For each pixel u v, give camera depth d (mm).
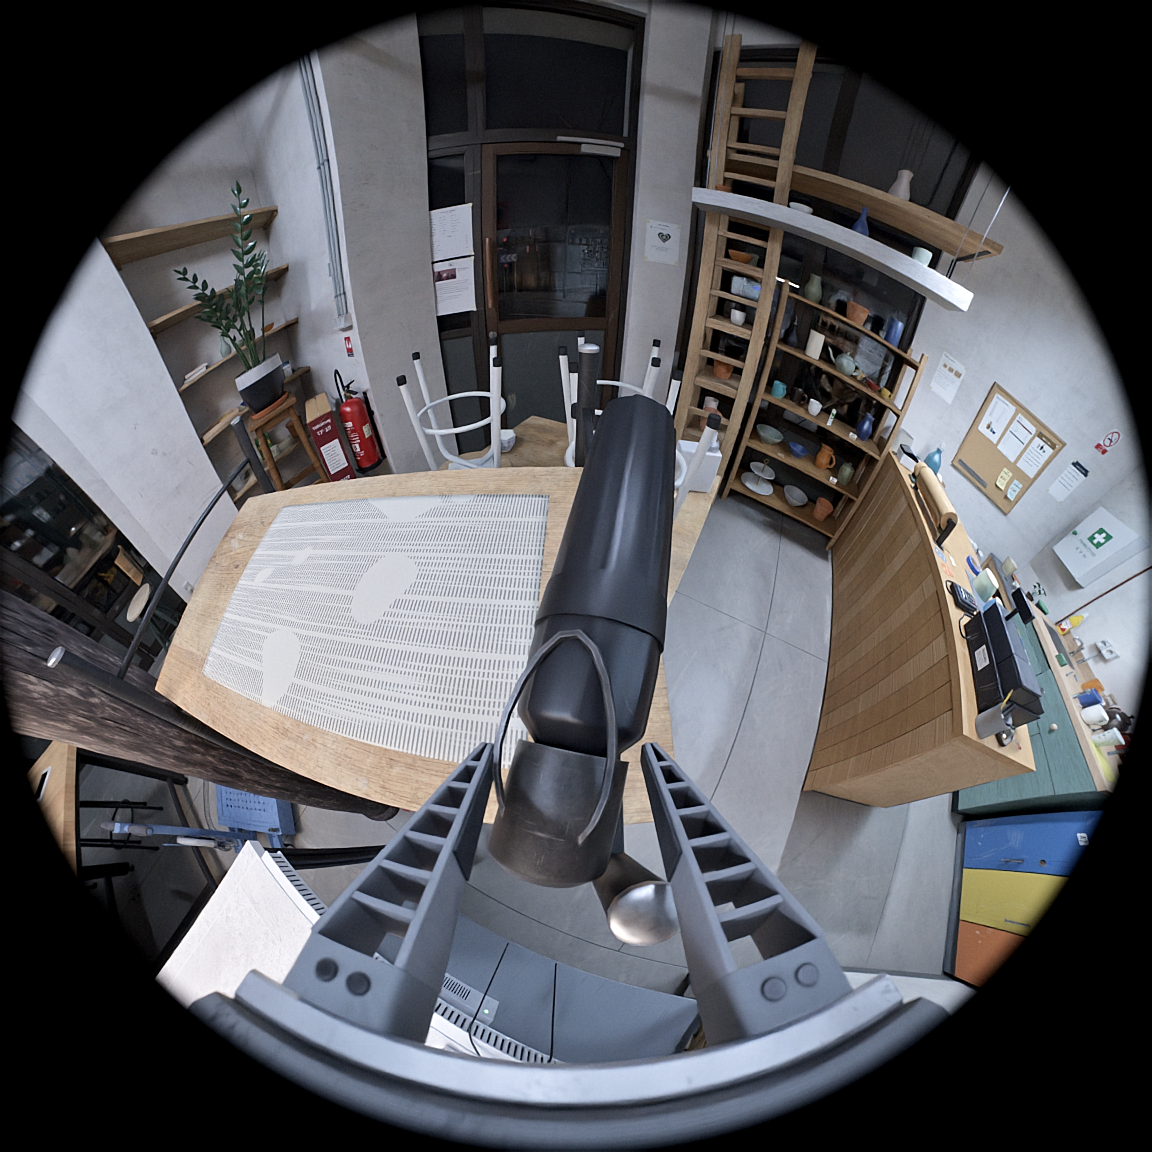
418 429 863
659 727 260
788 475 2166
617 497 142
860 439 1466
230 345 953
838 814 961
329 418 1253
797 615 1690
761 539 2054
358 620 311
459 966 491
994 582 573
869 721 878
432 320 1443
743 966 538
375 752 232
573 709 102
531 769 97
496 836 89
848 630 1394
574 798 90
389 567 356
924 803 814
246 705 229
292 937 172
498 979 473
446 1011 163
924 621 755
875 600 1205
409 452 1834
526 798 92
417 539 383
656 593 127
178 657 236
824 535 2125
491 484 447
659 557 135
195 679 226
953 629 567
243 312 707
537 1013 377
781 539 2066
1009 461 725
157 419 602
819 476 1737
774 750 1234
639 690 109
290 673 264
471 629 313
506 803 95
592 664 107
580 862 80
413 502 424
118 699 132
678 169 771
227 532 397
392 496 434
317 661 277
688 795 84
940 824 680
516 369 1888
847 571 1645
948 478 1207
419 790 217
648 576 129
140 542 790
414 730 249
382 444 1673
